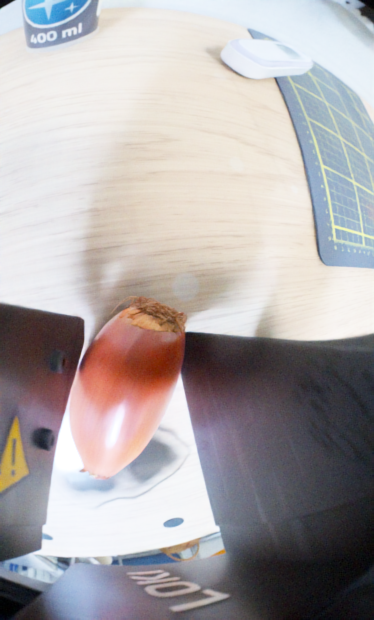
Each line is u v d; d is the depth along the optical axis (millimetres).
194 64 81
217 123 95
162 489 118
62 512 98
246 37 82
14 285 79
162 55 73
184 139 91
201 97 89
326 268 133
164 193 94
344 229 132
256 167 106
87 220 85
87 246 87
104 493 105
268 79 98
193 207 99
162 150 89
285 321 126
